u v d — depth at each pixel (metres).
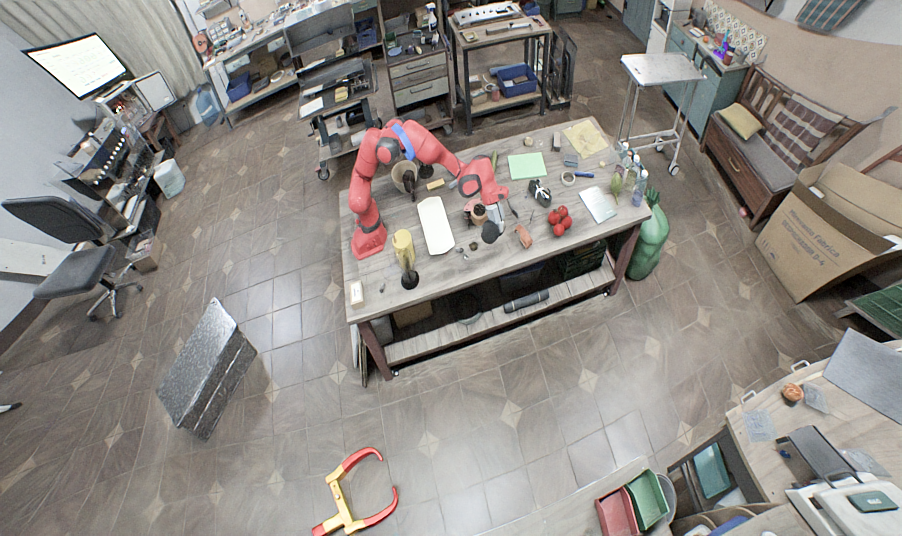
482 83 3.739
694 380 2.268
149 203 3.573
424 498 2.133
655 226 2.375
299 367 2.628
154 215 3.575
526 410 2.349
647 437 2.144
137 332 2.895
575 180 2.232
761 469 1.259
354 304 1.899
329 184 3.540
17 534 2.156
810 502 1.144
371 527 2.056
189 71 4.037
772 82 2.586
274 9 4.089
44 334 2.989
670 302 2.593
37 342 2.947
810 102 2.368
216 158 4.076
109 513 2.123
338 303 2.873
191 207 3.689
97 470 2.278
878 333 2.254
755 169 2.636
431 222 2.158
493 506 2.074
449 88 3.327
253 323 2.846
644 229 2.399
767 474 1.248
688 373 2.302
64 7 3.318
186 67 3.977
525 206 2.164
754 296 2.500
